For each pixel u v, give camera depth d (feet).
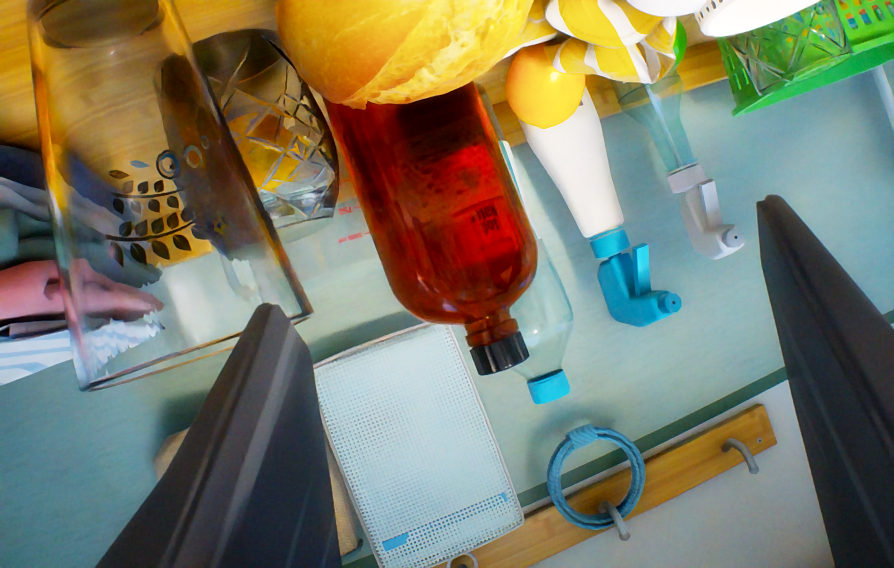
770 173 2.416
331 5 0.797
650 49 1.528
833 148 2.485
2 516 1.805
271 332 0.305
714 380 2.231
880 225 2.457
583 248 2.245
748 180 2.395
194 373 1.977
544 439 2.105
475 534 1.918
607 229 1.952
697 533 2.121
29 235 1.081
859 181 2.478
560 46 1.525
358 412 1.882
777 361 2.281
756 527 2.156
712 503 2.148
